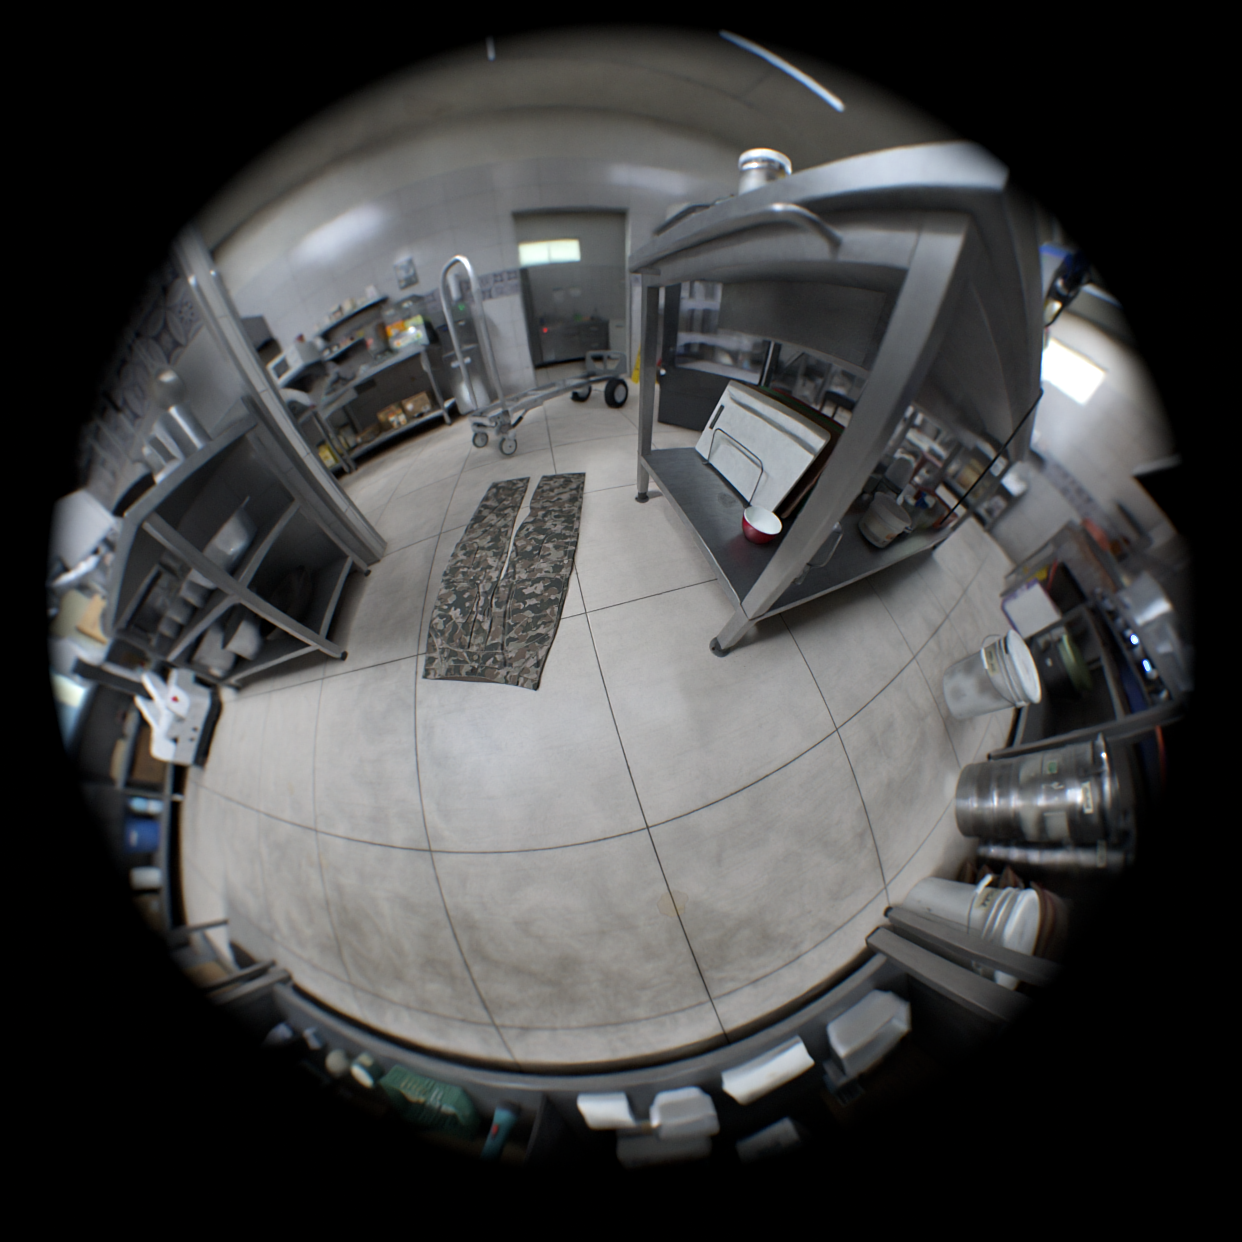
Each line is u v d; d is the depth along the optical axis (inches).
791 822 16.16
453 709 22.81
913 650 24.55
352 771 16.84
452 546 35.98
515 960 8.36
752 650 26.43
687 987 6.82
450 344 57.04
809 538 11.21
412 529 39.42
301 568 22.91
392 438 82.34
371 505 47.46
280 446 12.01
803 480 21.73
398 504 45.43
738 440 26.18
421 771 18.70
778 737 21.12
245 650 14.76
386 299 32.07
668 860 15.49
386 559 35.42
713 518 25.32
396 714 21.72
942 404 10.58
